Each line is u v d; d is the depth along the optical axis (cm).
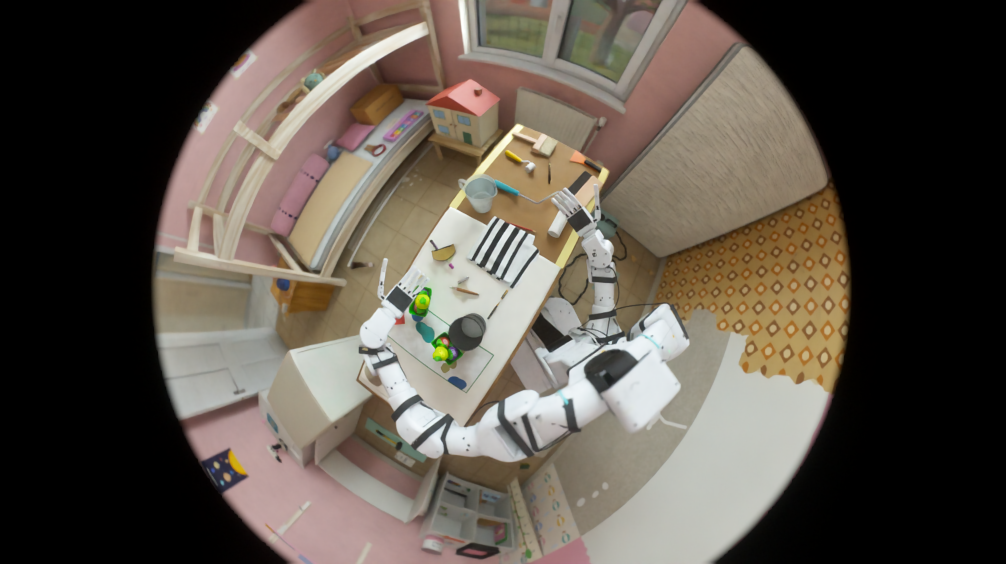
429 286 76.7
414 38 47.9
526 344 117.4
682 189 84.6
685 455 46.4
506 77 90.7
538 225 79.4
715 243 92.7
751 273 54.1
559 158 82.2
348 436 129.8
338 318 152.1
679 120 48.9
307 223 113.5
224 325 91.8
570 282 159.0
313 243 112.5
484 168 80.7
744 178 40.4
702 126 41.1
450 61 83.9
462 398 73.8
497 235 77.4
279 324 148.1
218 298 77.9
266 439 49.0
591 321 70.0
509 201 79.9
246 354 79.7
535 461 146.4
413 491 116.1
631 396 24.1
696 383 69.7
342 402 71.5
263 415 59.6
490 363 75.1
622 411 23.7
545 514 87.9
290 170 93.4
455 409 73.3
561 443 148.5
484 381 74.5
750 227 57.0
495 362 75.2
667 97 47.8
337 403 68.0
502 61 74.8
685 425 59.8
